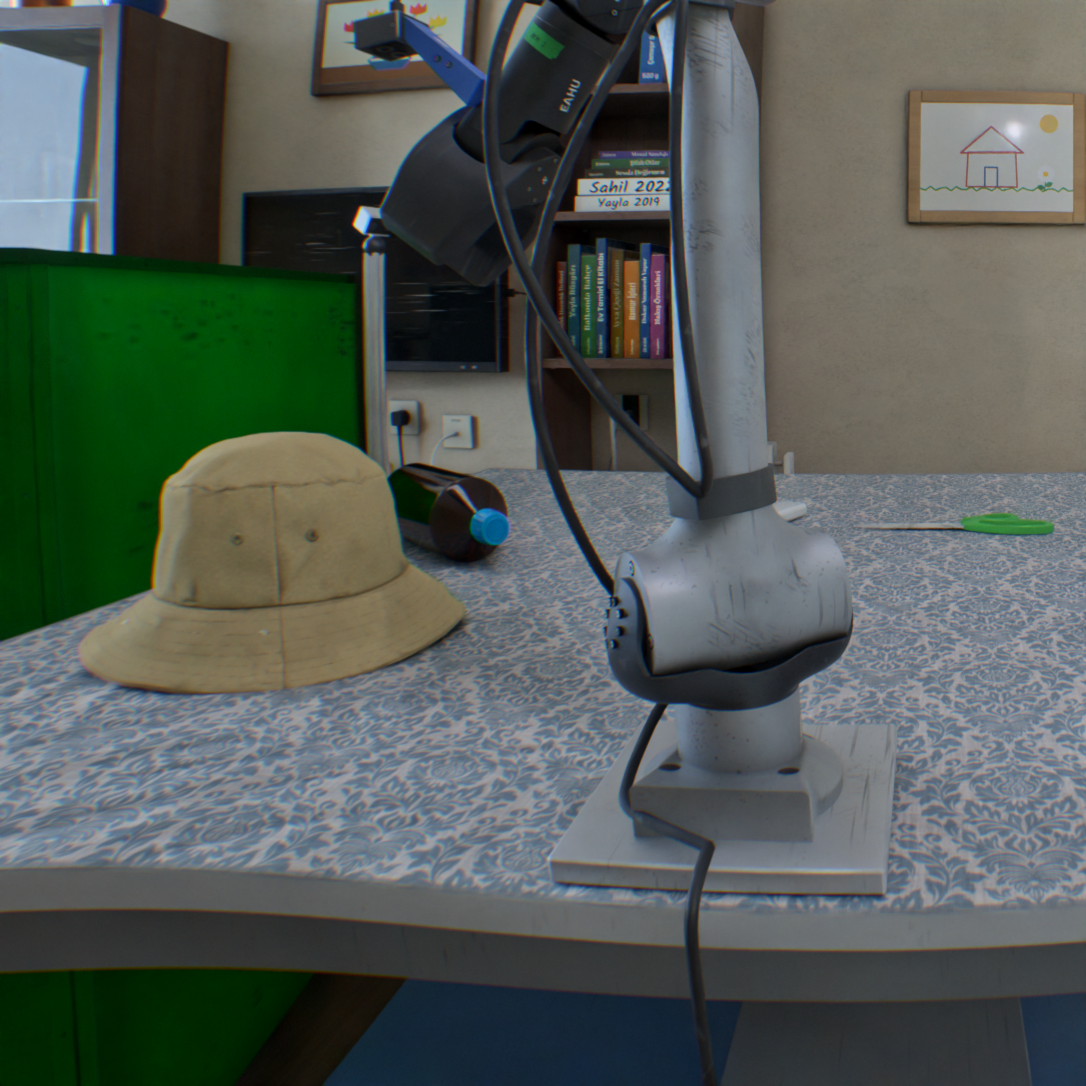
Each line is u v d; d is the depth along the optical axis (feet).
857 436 6.757
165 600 1.769
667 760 1.395
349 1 6.339
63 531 2.452
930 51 6.723
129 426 2.785
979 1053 2.807
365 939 1.159
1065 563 3.137
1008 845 1.391
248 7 6.350
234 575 1.788
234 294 3.518
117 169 5.356
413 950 1.166
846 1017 2.975
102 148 5.321
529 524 3.462
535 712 1.785
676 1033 3.200
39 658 1.751
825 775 1.443
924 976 1.240
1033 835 1.422
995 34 6.750
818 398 6.733
